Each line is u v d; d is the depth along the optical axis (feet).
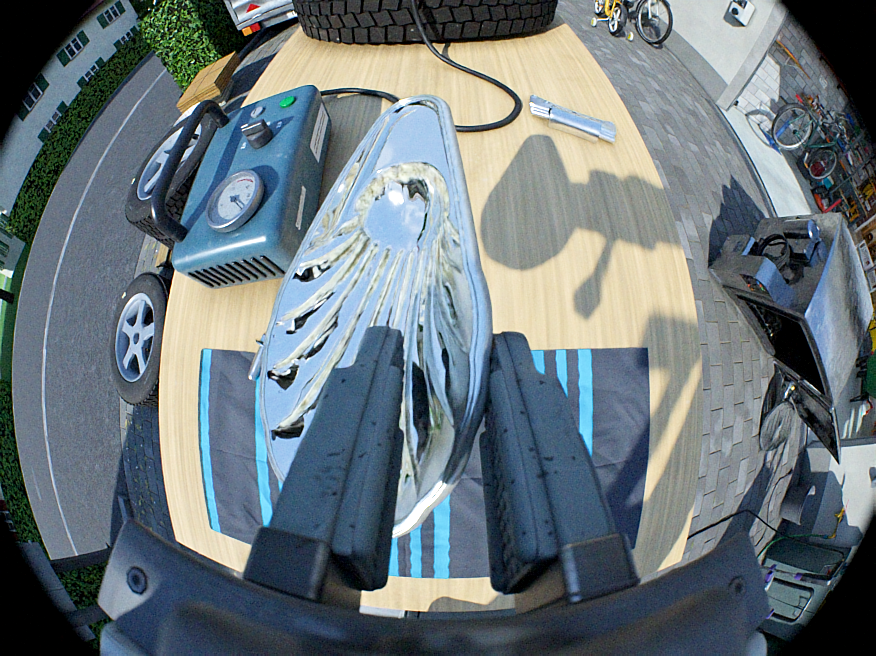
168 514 3.049
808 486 1.924
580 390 0.933
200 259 0.765
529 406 0.211
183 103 3.923
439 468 0.292
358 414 0.200
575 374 0.944
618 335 0.966
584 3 6.015
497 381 0.243
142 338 3.130
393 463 0.253
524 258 1.031
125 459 3.230
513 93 1.182
